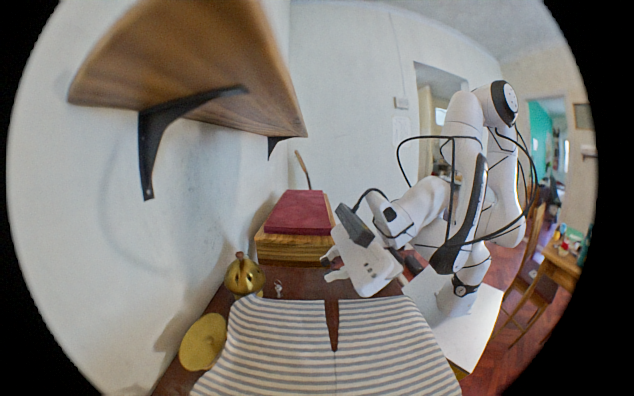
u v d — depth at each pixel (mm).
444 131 288
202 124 297
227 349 150
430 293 404
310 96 1434
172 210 217
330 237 477
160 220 188
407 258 1319
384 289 309
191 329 144
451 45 1159
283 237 478
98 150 87
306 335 209
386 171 1490
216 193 363
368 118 1428
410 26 1193
